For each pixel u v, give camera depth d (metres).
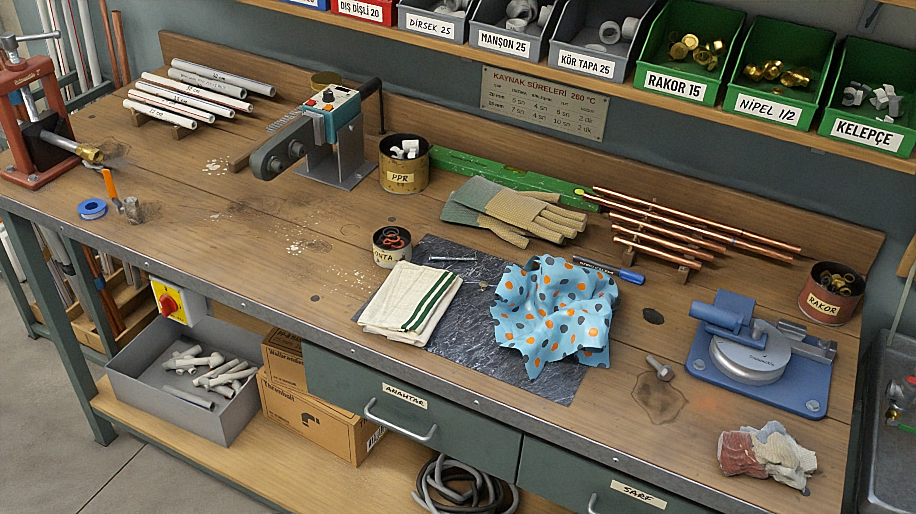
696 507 1.075
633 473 1.061
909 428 1.220
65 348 1.821
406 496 1.782
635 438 1.066
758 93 1.093
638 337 1.224
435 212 1.466
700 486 1.013
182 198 1.468
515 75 1.496
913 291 1.372
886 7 1.134
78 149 1.443
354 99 1.475
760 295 1.316
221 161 1.575
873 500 1.109
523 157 1.573
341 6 1.344
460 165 1.563
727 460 1.021
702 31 1.265
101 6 1.873
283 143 1.348
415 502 1.771
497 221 1.418
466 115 1.586
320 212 1.451
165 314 1.427
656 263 1.373
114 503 1.935
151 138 1.636
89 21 1.928
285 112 1.747
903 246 1.333
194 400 1.943
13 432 2.089
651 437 1.069
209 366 2.064
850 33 1.178
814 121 1.122
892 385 1.209
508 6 1.337
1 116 1.403
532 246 1.397
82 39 2.049
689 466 1.033
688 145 1.417
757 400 1.127
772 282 1.345
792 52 1.217
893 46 1.142
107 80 2.019
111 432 2.073
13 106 1.702
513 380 1.140
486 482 1.783
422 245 1.383
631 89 1.175
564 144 1.512
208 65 1.844
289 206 1.462
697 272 1.358
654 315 1.264
